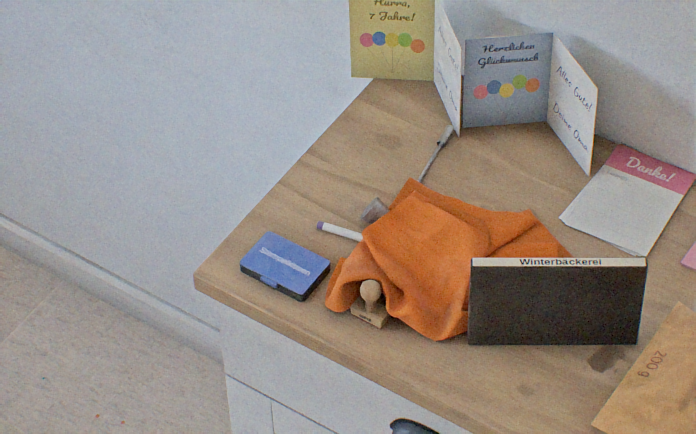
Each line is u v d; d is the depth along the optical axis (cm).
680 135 237.6
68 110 313.7
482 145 244.5
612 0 229.5
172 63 288.8
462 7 245.1
